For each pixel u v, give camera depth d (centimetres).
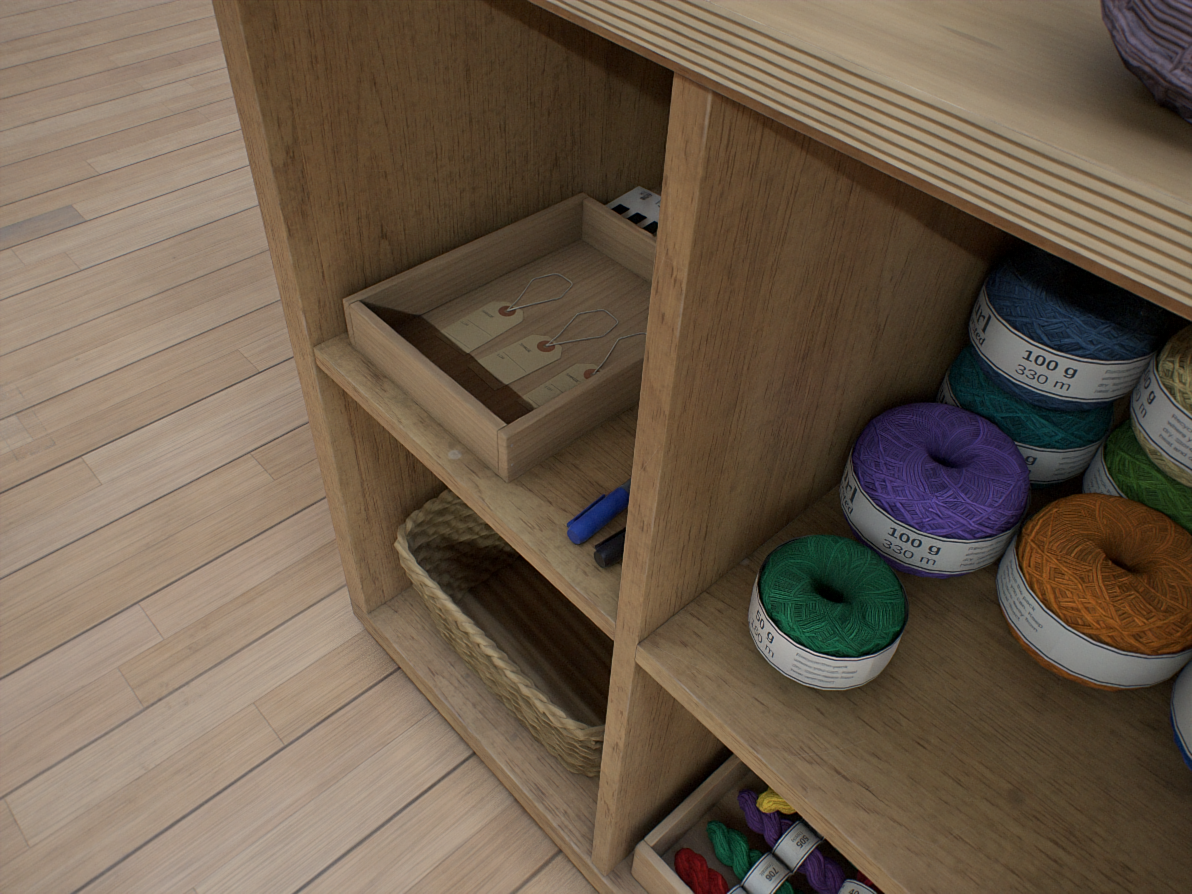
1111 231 19.0
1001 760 51.7
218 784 91.2
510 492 63.7
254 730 95.3
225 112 184.7
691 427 45.2
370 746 94.6
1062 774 51.3
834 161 40.7
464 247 75.7
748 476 53.5
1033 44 22.7
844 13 23.5
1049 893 46.8
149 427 124.2
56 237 153.1
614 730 64.4
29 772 91.3
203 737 94.5
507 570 102.1
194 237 154.8
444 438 67.0
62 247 151.3
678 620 57.1
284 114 61.1
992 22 23.5
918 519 55.8
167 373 131.6
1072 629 51.5
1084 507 54.9
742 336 43.7
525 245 79.8
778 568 53.0
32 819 88.2
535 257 81.5
